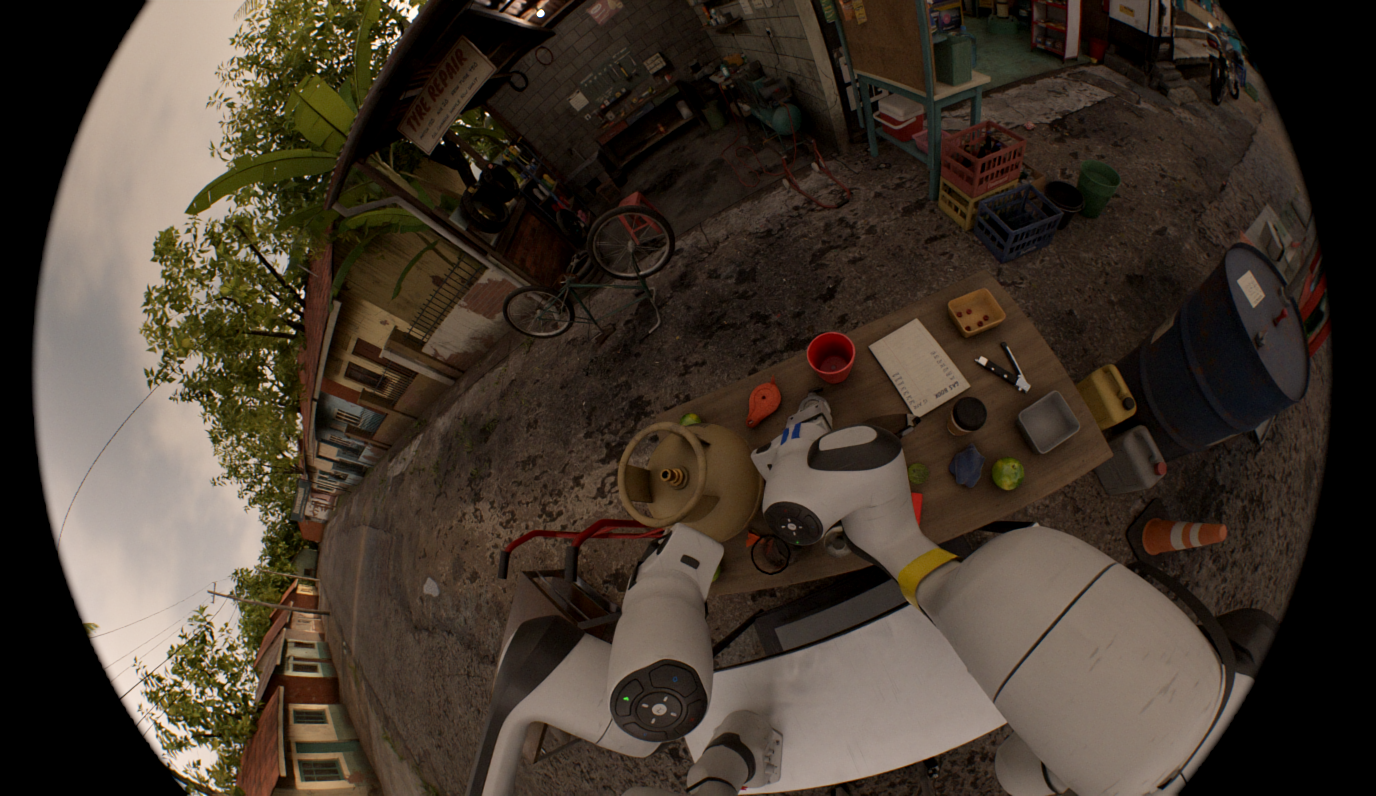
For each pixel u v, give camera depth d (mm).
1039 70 1293
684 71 3676
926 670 382
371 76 2458
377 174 1726
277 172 1632
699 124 4171
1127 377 603
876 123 2049
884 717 371
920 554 244
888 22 912
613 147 4600
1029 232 1038
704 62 3580
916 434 548
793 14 1352
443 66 1292
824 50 1512
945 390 537
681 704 146
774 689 515
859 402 644
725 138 3481
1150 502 450
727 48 2989
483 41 1861
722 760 357
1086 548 78
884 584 908
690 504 450
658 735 134
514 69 3156
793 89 2238
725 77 2703
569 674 184
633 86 3768
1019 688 59
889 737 340
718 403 846
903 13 787
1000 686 70
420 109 1472
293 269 1922
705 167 3363
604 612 1543
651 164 4311
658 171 4028
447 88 1429
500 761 122
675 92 3540
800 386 739
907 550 260
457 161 5150
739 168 2975
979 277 571
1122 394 549
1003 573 104
